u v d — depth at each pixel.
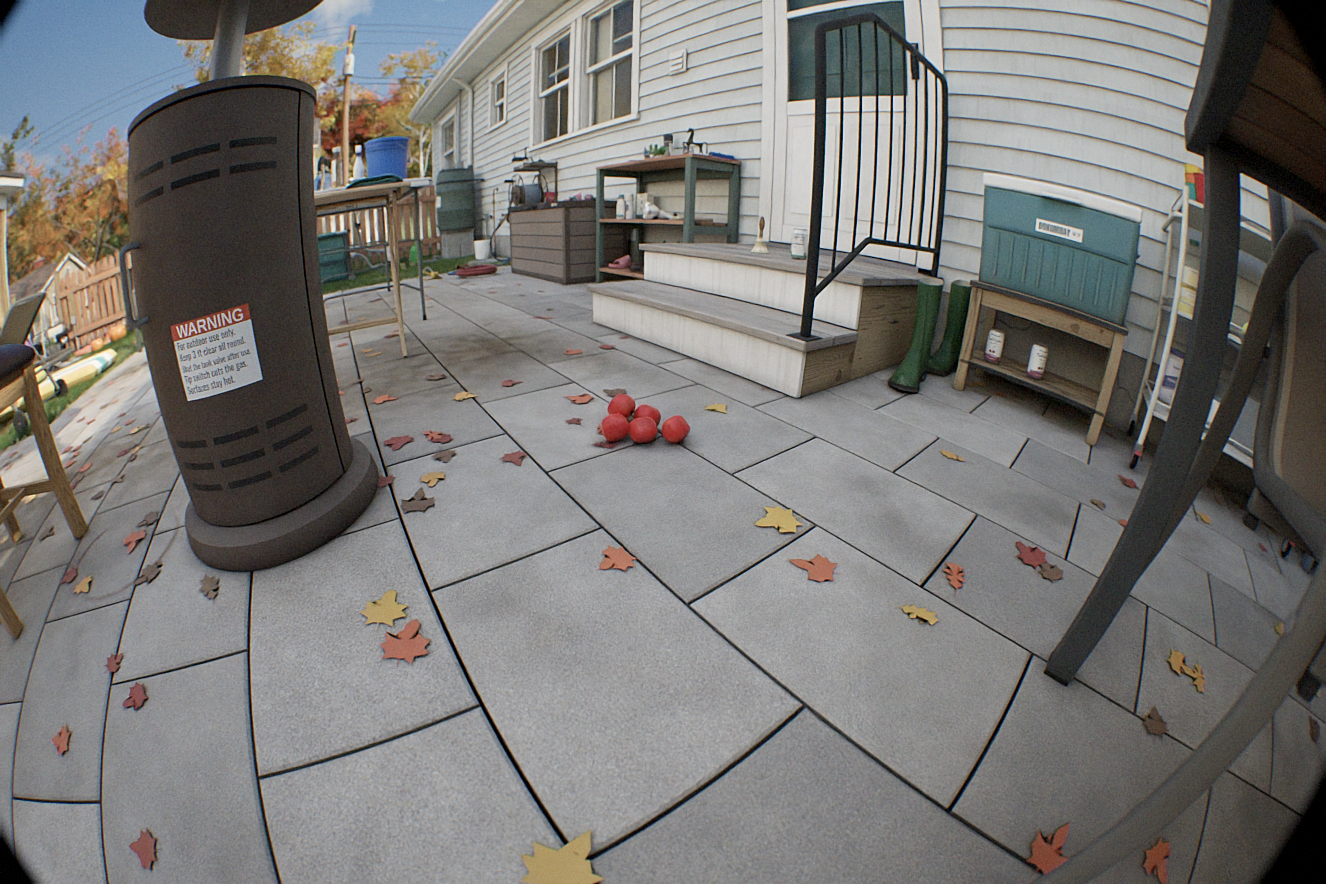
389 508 0.809
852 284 1.388
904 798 0.345
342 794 0.325
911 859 0.278
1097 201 0.878
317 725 0.393
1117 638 0.454
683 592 0.656
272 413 0.602
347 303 3.079
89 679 0.275
